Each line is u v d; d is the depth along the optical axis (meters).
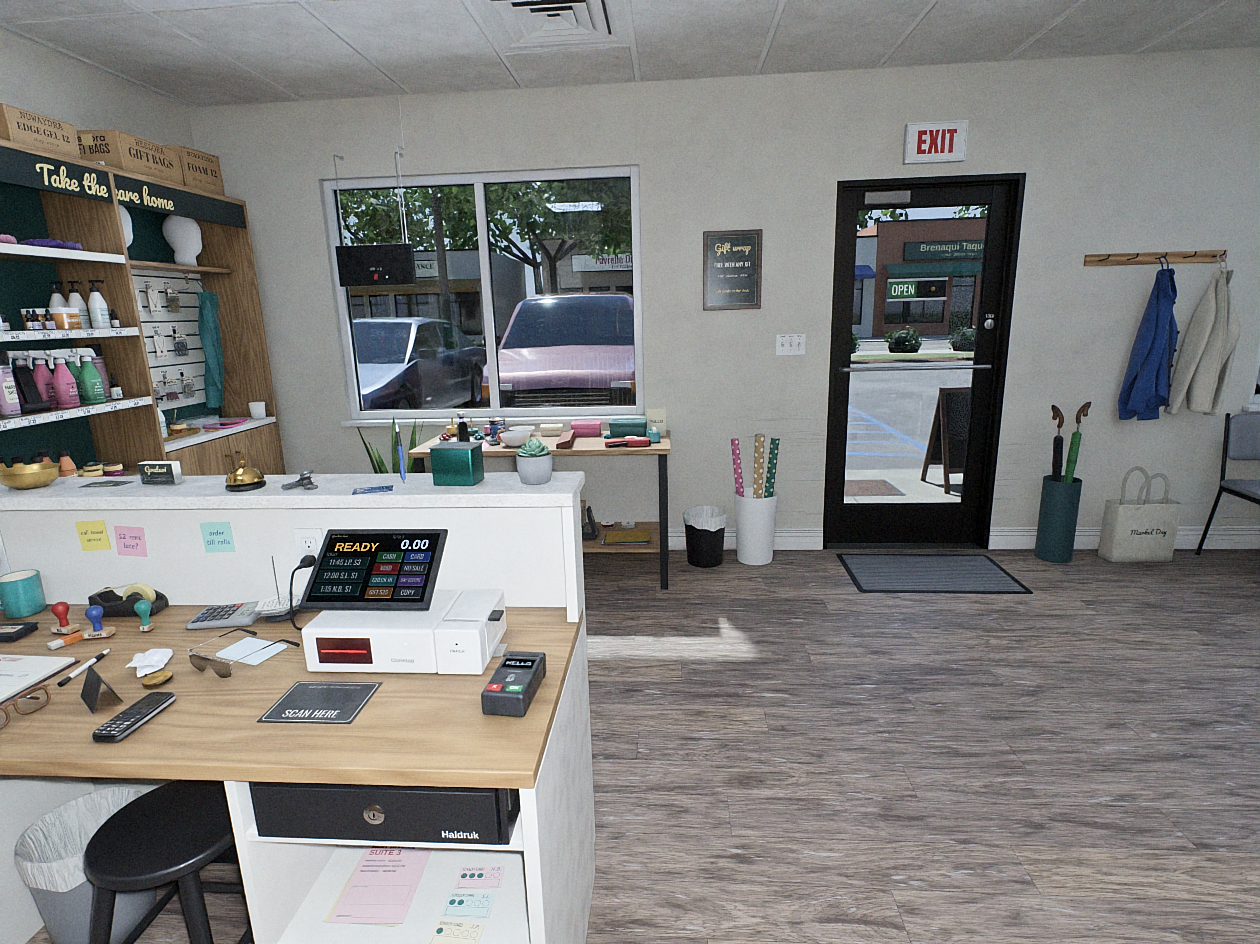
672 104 3.482
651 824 1.884
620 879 1.704
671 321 3.737
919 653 2.761
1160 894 1.616
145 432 2.985
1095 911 1.576
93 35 2.711
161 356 3.396
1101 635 2.864
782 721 2.335
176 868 1.223
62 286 2.858
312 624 1.298
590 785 1.655
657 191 3.585
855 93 3.407
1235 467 3.692
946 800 1.941
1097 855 1.734
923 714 2.351
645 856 1.774
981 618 3.049
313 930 1.199
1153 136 3.352
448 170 3.640
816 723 2.318
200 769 1.043
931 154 3.405
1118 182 3.411
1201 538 3.685
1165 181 3.394
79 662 1.370
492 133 3.580
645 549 3.445
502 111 3.551
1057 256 3.512
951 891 1.641
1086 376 3.640
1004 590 3.328
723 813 1.917
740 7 2.633
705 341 3.748
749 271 3.627
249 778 1.040
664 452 3.279
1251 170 3.355
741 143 3.500
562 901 1.238
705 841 1.818
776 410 3.807
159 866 1.225
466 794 1.021
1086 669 2.605
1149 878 1.661
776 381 3.770
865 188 3.547
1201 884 1.640
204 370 3.724
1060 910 1.581
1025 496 3.814
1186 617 3.001
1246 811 1.867
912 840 1.800
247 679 1.285
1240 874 1.665
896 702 2.426
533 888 1.053
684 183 3.566
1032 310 3.583
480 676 1.271
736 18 2.732
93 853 1.259
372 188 3.751
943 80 3.364
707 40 2.946
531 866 1.044
